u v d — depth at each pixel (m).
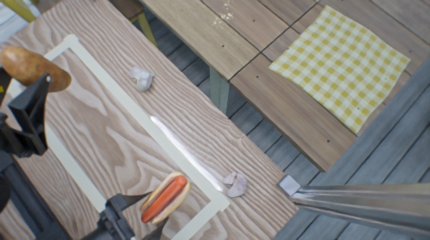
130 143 0.612
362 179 1.303
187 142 0.613
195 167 0.595
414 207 0.206
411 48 0.689
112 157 0.602
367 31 0.703
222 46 0.686
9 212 0.564
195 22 0.711
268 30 0.703
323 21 0.712
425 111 1.415
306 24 0.710
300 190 0.531
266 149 1.350
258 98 0.643
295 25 0.708
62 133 0.619
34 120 0.342
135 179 0.587
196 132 0.620
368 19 0.716
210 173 0.591
